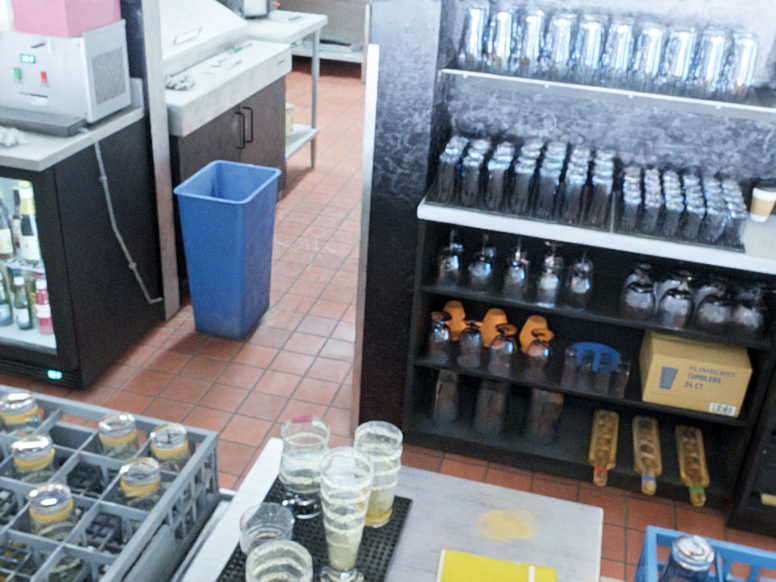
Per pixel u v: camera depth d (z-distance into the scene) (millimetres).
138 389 3105
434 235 2675
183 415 2984
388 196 2521
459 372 2686
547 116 2567
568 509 1433
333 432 2952
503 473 2814
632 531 2610
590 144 2572
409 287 2642
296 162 5358
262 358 3339
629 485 2764
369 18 7466
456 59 2454
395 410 2870
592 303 2548
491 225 2389
